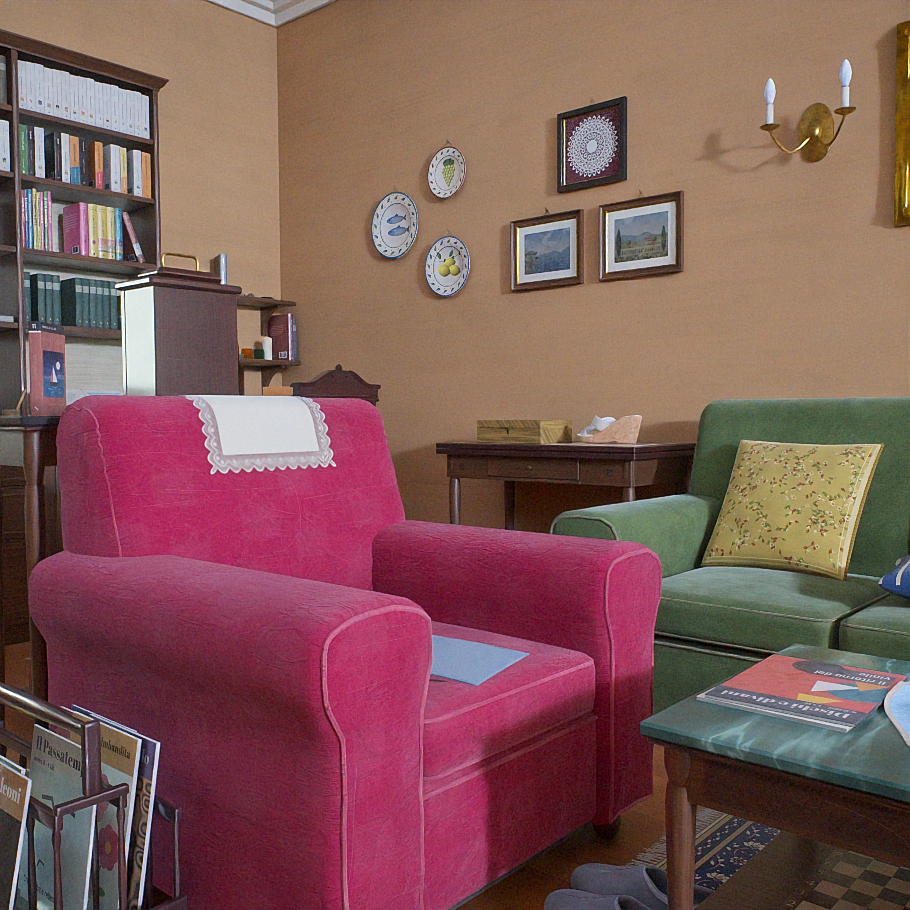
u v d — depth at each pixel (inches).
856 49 111.48
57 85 142.04
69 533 69.26
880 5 109.49
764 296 120.26
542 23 141.81
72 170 144.09
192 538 69.63
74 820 52.87
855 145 112.00
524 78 144.48
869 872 53.79
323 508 79.83
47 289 141.70
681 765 47.66
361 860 49.01
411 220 160.98
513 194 146.81
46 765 55.63
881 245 110.47
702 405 126.67
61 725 50.31
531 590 71.16
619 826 72.65
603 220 135.42
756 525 100.05
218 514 71.91
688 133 126.45
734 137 122.12
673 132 127.94
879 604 82.68
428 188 158.93
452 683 59.10
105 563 64.71
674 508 102.49
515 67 145.56
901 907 49.98
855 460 97.48
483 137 150.42
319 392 147.66
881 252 110.50
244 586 54.92
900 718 48.11
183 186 169.67
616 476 117.50
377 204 167.42
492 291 150.44
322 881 48.77
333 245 175.81
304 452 79.95
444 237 155.66
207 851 56.03
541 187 143.14
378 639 49.61
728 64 122.27
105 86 147.89
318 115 177.20
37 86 139.74
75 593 63.53
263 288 183.84
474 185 152.08
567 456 120.98
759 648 83.18
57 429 70.96
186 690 56.65
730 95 122.25
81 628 63.16
